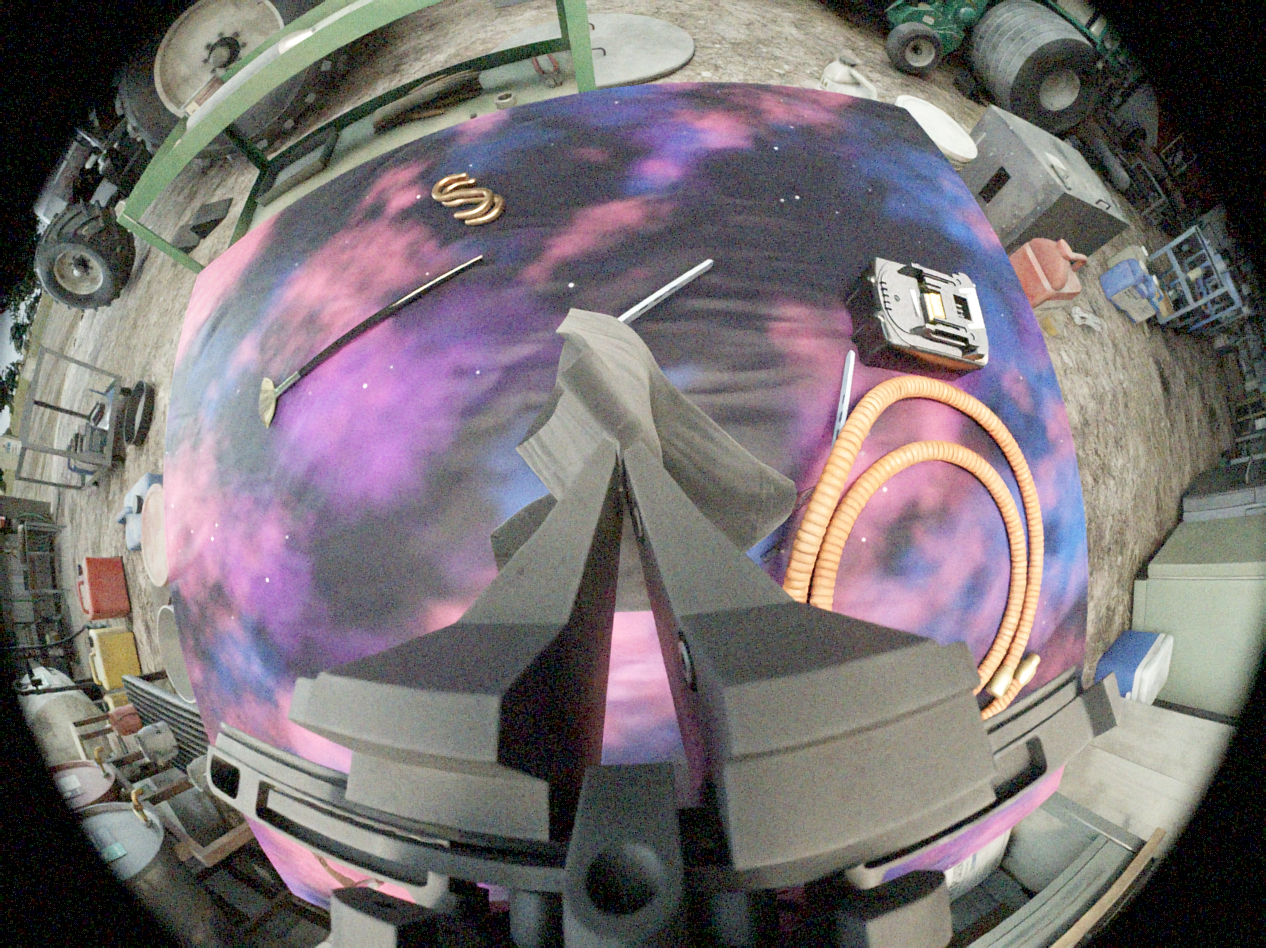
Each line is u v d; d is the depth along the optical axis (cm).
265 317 30.3
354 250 30.6
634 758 24.8
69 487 78.5
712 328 28.3
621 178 30.4
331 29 19.7
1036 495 24.5
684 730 6.7
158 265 127.5
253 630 26.3
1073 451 26.3
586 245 29.5
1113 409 96.7
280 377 29.2
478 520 27.1
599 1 135.6
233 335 30.4
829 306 28.4
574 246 29.5
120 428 111.1
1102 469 93.9
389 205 31.2
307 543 27.2
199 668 25.7
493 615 5.3
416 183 31.4
